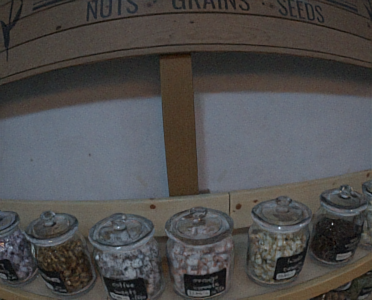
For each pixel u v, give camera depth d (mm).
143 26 427
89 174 602
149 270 362
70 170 596
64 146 581
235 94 589
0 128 549
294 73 588
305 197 526
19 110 546
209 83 579
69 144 581
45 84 540
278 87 593
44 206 480
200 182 630
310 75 592
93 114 571
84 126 575
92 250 520
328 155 648
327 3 436
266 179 644
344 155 654
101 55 428
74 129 574
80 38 419
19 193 596
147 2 415
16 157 573
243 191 515
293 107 608
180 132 491
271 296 346
